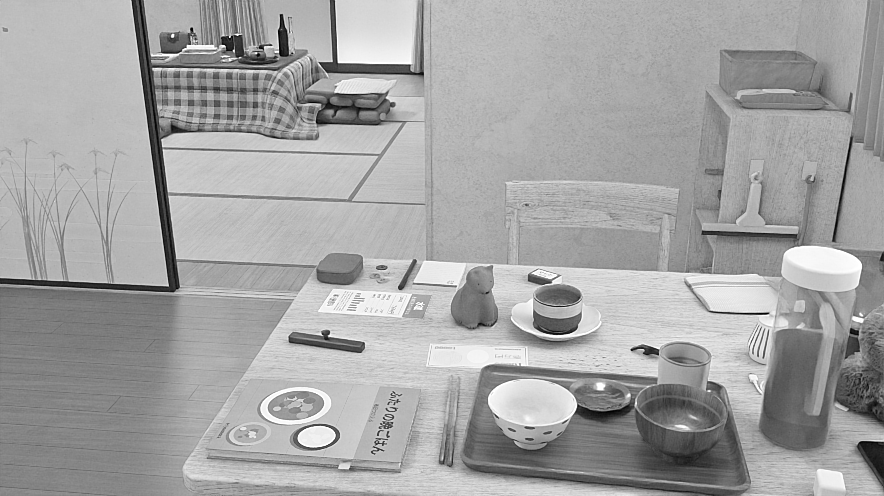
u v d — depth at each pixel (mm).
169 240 3234
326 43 7736
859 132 1878
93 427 2436
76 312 3135
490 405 1114
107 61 2985
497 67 2805
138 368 2750
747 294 1561
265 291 3302
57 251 3289
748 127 2145
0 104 3094
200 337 2949
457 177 2959
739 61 2287
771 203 2209
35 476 2225
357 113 5861
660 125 2810
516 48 2775
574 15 2716
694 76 2740
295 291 3306
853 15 2174
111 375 2709
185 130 5735
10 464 2273
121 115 3053
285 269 3508
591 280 1655
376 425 1161
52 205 3219
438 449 1137
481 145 2908
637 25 2704
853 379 1208
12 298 3249
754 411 1222
